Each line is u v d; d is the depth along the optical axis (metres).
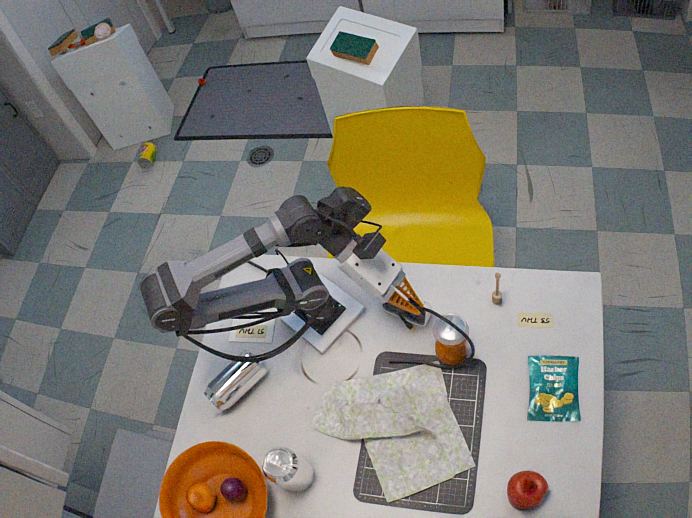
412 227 1.612
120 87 2.446
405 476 0.962
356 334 1.148
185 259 2.285
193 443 1.079
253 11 2.844
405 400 1.034
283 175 2.431
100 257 2.388
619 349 1.732
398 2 2.610
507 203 2.131
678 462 1.484
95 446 1.891
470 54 2.636
